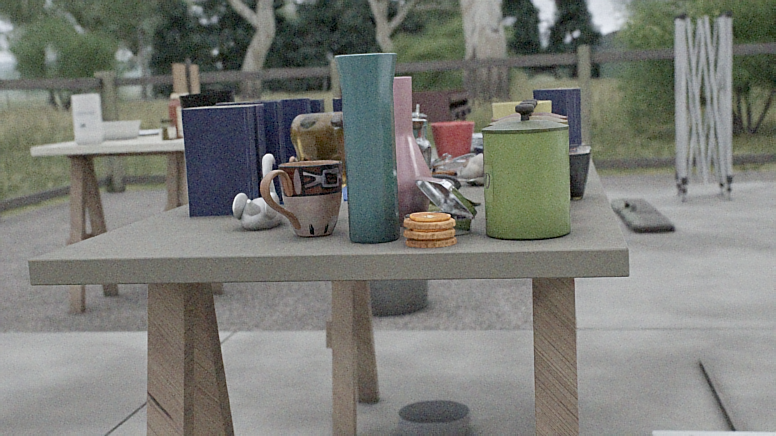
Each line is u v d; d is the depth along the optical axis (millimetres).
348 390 2656
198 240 1364
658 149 11714
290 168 1314
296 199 1321
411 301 4113
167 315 1484
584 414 2801
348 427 2649
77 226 4468
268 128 1722
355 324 2701
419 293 4141
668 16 14314
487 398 2981
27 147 19175
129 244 1358
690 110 7398
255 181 1619
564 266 1158
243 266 1225
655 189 7988
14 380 3425
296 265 1213
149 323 1489
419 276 1189
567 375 1376
